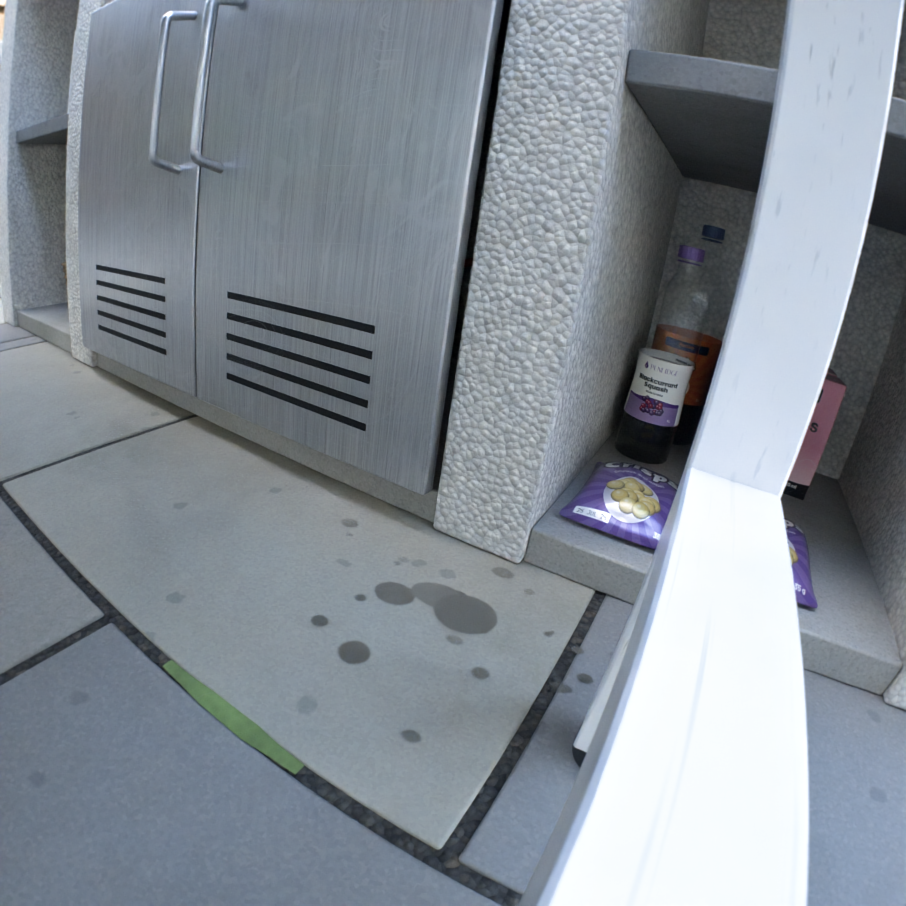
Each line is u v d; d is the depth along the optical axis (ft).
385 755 1.001
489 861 0.807
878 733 1.091
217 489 1.843
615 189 1.365
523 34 1.177
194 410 2.388
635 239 1.780
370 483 1.945
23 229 3.230
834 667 1.278
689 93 1.113
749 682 0.349
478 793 0.952
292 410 1.907
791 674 0.358
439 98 1.290
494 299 1.464
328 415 1.821
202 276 1.961
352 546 1.667
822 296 0.576
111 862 0.662
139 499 1.694
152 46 1.765
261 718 1.030
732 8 1.987
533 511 1.624
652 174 1.754
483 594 1.541
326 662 1.214
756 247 0.599
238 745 0.957
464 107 1.267
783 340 0.618
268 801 0.857
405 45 1.281
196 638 1.199
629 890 0.207
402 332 1.576
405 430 1.677
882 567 1.567
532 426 1.524
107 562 1.373
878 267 2.069
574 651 1.350
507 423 1.561
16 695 0.901
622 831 0.239
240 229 1.786
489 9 1.140
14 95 2.734
